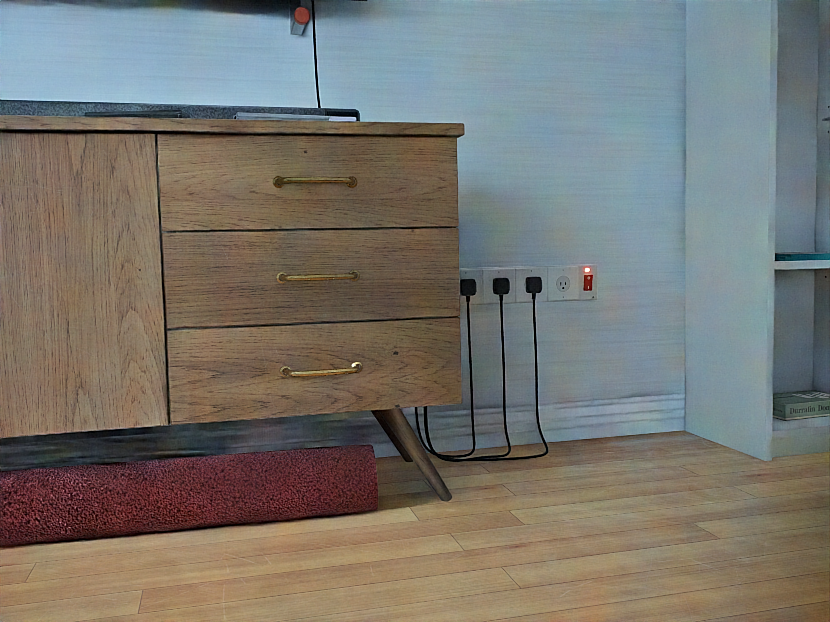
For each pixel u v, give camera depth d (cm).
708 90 194.5
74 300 132.0
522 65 194.3
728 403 192.0
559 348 202.1
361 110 185.3
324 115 160.2
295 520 147.4
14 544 136.1
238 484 141.7
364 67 184.7
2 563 129.9
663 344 209.5
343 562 127.1
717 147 192.0
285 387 141.7
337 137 140.9
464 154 192.3
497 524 142.8
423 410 194.3
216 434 181.5
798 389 217.9
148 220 134.0
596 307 203.9
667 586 115.4
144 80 173.0
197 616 109.3
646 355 208.5
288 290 140.6
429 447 185.8
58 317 131.5
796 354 216.9
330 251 142.0
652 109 203.9
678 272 209.1
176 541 138.0
